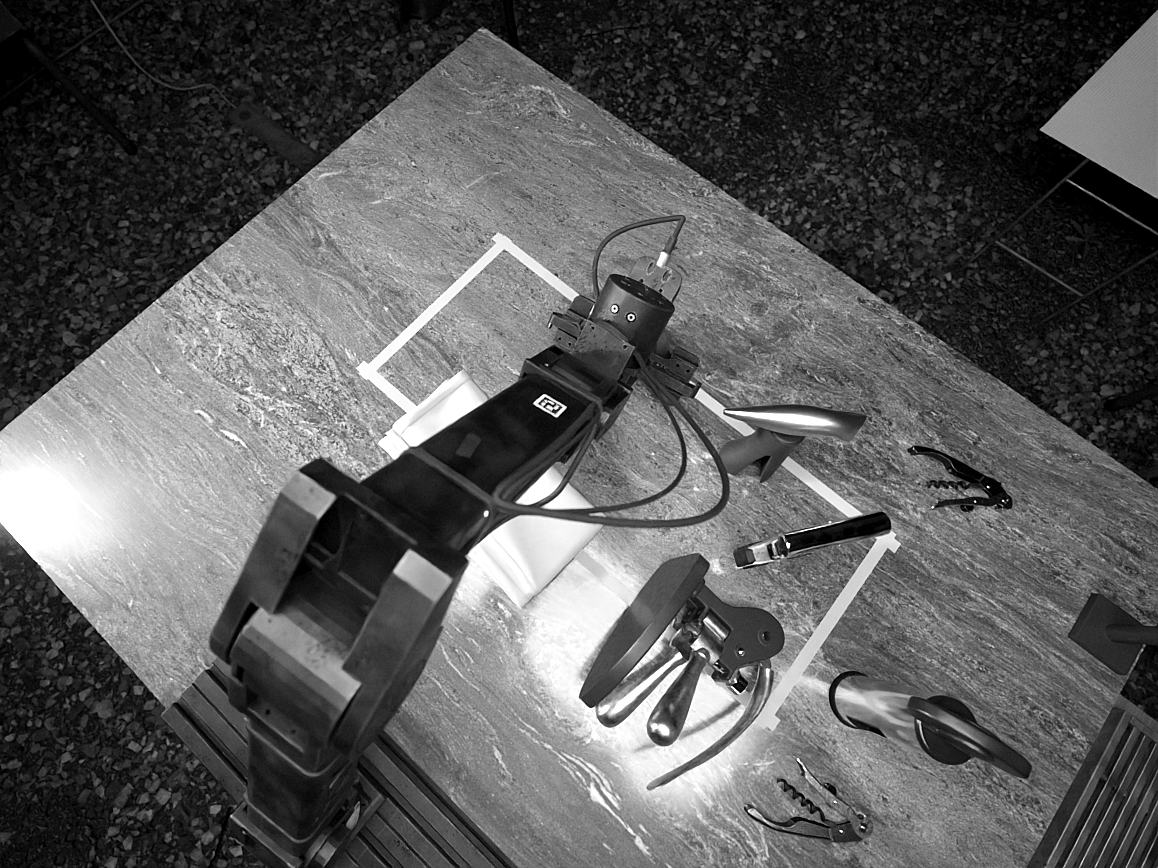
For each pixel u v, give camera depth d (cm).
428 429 62.3
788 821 58.2
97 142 169.4
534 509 29.8
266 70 177.2
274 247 76.7
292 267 75.8
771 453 58.9
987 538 66.5
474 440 33.2
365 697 25.4
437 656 62.5
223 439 69.2
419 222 77.9
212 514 66.7
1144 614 64.3
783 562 65.6
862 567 65.5
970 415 70.7
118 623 63.2
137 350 72.4
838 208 165.1
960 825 58.4
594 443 69.4
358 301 74.5
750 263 76.5
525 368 42.7
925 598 64.6
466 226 77.8
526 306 74.5
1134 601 64.7
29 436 69.1
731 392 71.3
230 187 165.0
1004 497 66.5
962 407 71.0
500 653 62.7
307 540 25.4
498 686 61.7
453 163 80.6
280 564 25.8
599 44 181.9
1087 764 85.9
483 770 59.5
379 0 185.9
